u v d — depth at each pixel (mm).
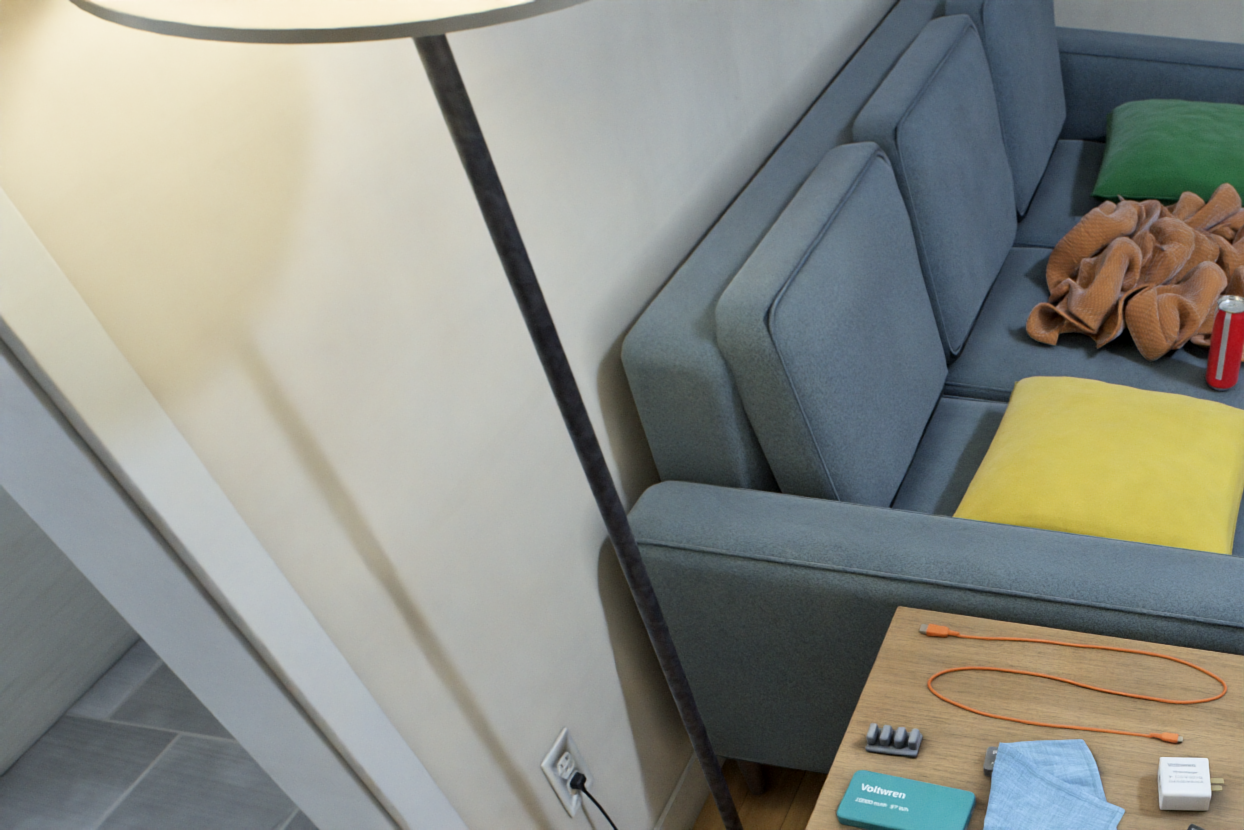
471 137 775
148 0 574
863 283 1465
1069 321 1928
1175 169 2186
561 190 1236
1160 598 1331
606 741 1532
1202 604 1327
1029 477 1539
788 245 1376
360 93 945
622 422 1438
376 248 990
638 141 1369
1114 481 1535
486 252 1132
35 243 701
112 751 1910
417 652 1128
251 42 579
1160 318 1908
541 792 1393
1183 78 2427
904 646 1293
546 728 1381
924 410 1708
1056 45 2337
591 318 1332
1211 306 1940
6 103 684
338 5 573
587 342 1332
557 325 1269
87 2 592
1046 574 1348
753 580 1393
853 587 1375
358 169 956
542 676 1354
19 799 1842
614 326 1384
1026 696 1249
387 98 974
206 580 866
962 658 1284
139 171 771
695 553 1388
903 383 1604
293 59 876
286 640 947
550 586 1339
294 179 895
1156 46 2429
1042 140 2256
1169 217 2009
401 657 1107
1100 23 2677
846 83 1807
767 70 1677
